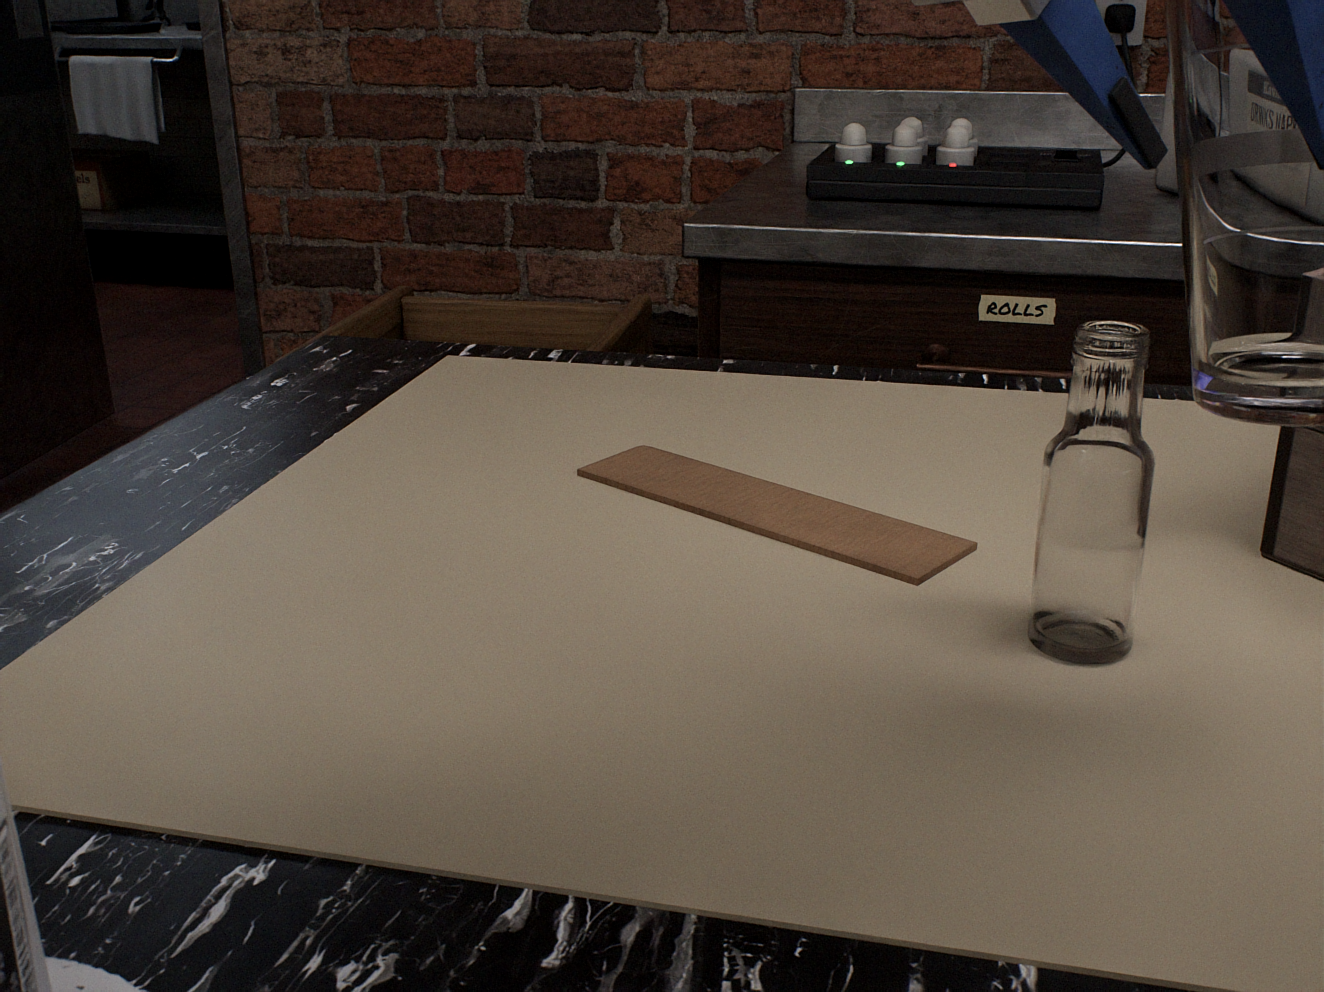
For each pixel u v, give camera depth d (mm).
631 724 532
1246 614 615
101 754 515
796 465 798
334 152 2020
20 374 3246
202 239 5717
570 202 1953
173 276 5302
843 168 1368
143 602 636
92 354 3538
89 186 5197
